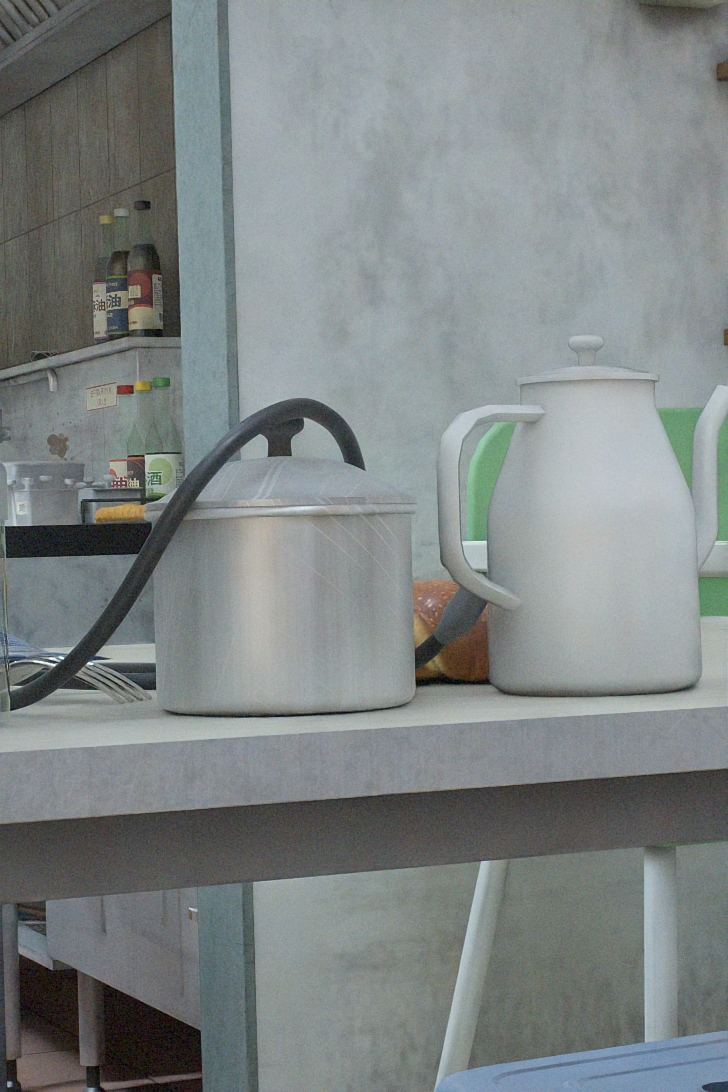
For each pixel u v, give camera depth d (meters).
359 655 0.722
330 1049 2.394
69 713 0.758
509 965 2.476
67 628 3.450
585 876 2.512
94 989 3.382
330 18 2.400
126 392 4.492
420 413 2.438
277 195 2.376
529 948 2.485
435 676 0.850
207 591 0.721
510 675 0.778
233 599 0.717
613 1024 2.525
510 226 2.481
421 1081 2.434
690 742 0.698
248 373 2.363
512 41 2.483
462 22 2.460
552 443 0.775
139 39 4.937
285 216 2.379
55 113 5.465
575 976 2.507
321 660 0.717
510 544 0.777
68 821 0.657
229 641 0.718
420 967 2.435
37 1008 4.077
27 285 5.701
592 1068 1.473
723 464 2.284
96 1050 3.383
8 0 5.110
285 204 2.380
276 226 2.375
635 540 0.765
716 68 2.583
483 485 2.181
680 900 2.559
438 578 2.445
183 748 0.635
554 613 0.767
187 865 0.671
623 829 0.728
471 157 2.463
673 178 2.561
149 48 4.884
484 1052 2.463
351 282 2.408
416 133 2.438
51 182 5.507
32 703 0.749
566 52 2.509
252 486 0.722
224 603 0.719
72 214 5.373
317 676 0.717
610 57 2.530
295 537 0.715
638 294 2.542
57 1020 3.970
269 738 0.645
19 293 5.762
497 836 0.710
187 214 2.437
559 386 0.778
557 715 0.694
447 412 2.451
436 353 2.446
